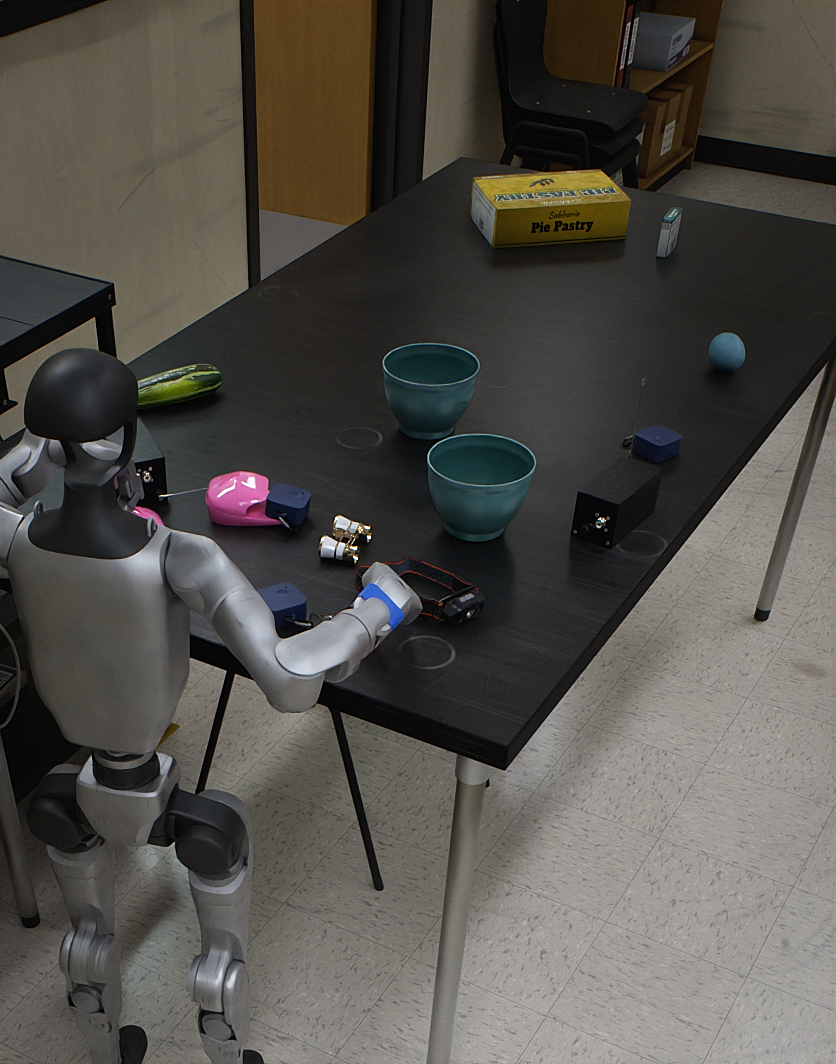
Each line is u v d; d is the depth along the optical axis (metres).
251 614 1.486
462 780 1.786
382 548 1.960
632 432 2.206
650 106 5.317
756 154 5.784
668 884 2.782
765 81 5.597
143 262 3.426
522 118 4.598
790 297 2.586
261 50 4.367
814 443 3.080
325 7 4.182
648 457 2.139
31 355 3.204
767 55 5.535
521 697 1.710
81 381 1.395
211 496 1.982
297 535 1.987
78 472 1.519
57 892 2.775
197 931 2.696
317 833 2.896
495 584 1.892
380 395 2.305
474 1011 2.548
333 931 2.694
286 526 1.974
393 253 2.753
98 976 2.130
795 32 5.434
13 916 2.728
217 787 3.003
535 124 4.452
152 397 2.242
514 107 4.578
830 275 2.661
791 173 5.761
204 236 3.600
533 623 1.825
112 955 2.149
